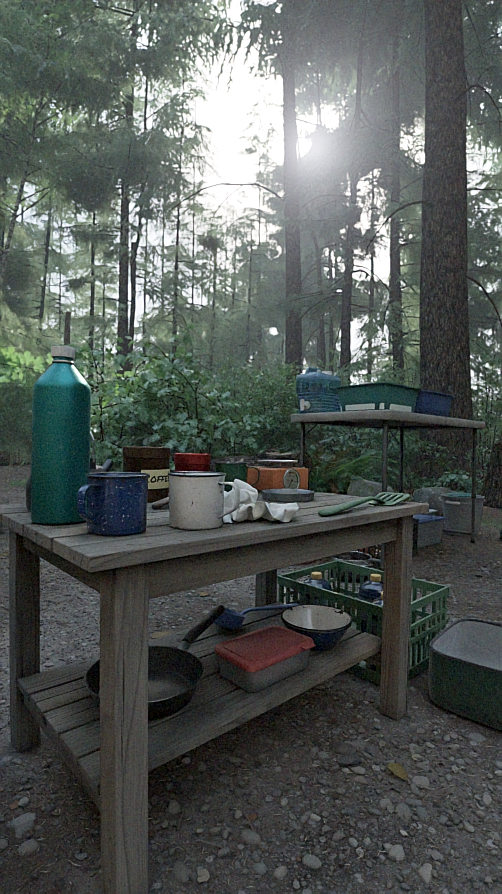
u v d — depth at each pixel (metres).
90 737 0.672
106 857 0.553
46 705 0.752
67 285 20.475
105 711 0.553
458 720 0.976
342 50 14.492
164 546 0.559
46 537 0.597
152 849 0.646
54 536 0.593
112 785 0.539
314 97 28.139
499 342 15.802
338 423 2.786
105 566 0.507
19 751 0.843
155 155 14.805
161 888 0.582
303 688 0.843
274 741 0.904
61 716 0.721
